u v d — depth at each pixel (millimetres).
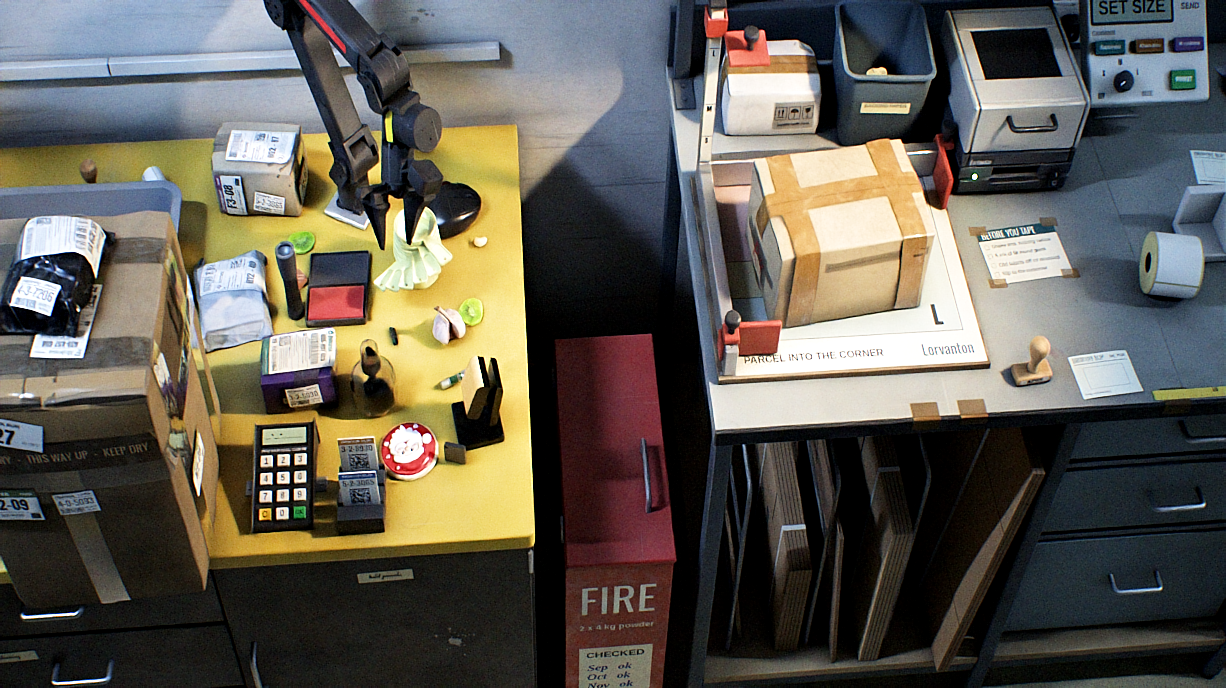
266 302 2426
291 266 2352
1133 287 2364
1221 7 2662
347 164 2468
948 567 2712
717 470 2299
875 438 2605
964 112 2392
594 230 2965
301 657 2455
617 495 2497
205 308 2401
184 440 2001
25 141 2677
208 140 2678
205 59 2568
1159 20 2458
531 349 3199
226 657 2435
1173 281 2295
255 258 2471
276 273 2496
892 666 2785
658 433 2575
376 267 2510
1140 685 2924
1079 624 2807
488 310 2461
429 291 2482
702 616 2597
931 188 2465
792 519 2659
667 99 2745
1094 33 2449
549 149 2804
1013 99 2350
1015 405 2219
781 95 2483
